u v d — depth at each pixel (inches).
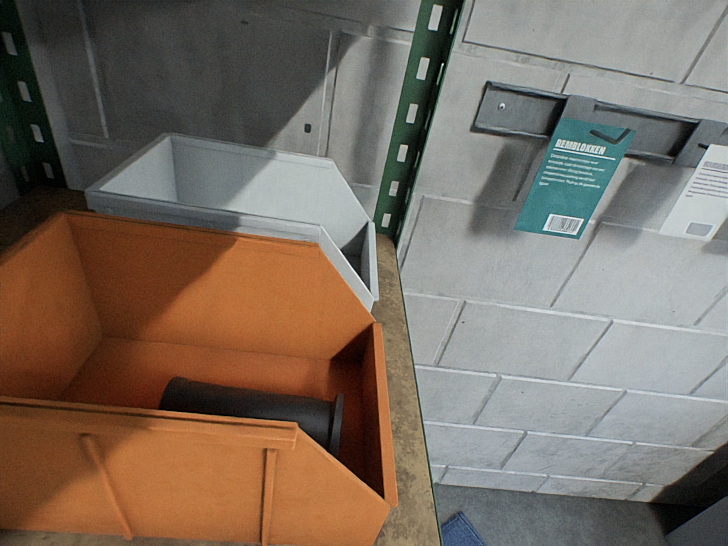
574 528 46.40
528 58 20.92
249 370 13.22
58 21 19.86
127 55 20.75
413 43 17.01
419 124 19.03
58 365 11.11
